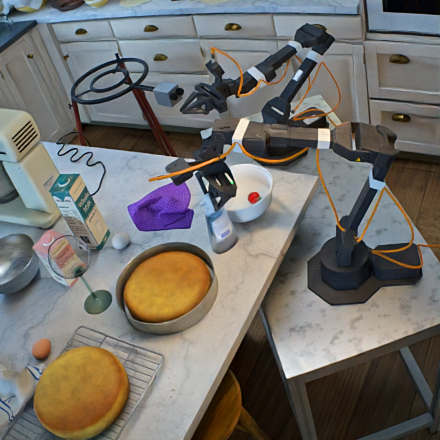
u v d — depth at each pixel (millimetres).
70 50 3186
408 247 1333
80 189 1346
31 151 1466
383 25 2224
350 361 1235
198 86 1609
